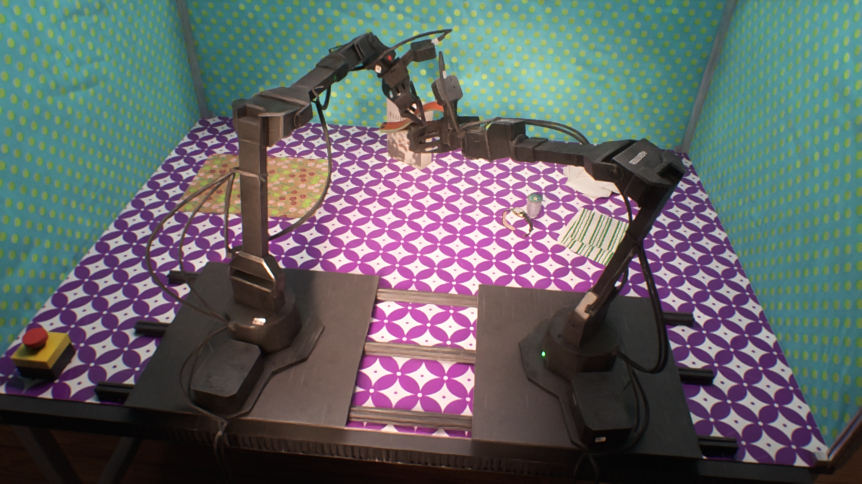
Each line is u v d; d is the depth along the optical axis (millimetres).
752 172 1402
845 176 1050
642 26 1632
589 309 981
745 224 1418
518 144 990
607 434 967
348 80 1792
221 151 1731
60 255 1266
